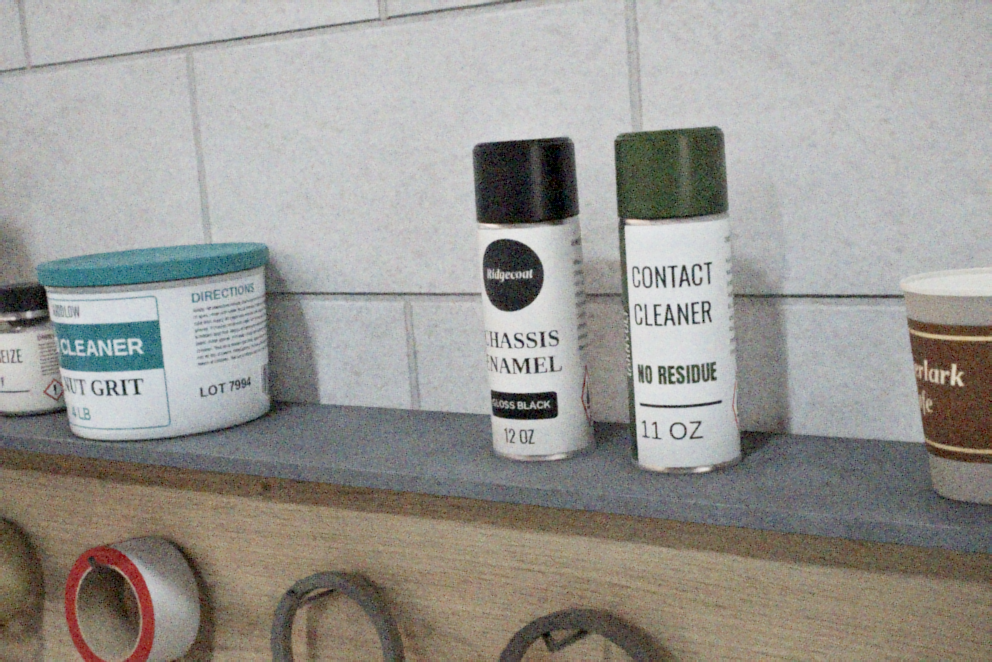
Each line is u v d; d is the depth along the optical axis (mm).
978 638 778
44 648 1272
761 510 697
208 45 1089
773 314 858
